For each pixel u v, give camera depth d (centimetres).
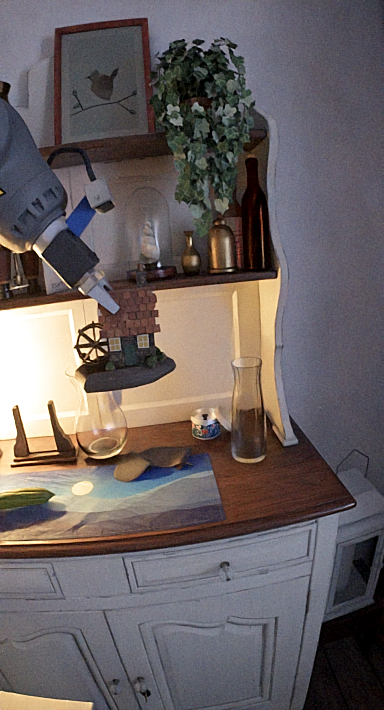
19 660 63.3
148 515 61.3
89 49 69.5
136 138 65.4
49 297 68.9
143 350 43.9
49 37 70.7
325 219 91.6
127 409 92.6
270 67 79.9
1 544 53.8
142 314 42.7
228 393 95.8
